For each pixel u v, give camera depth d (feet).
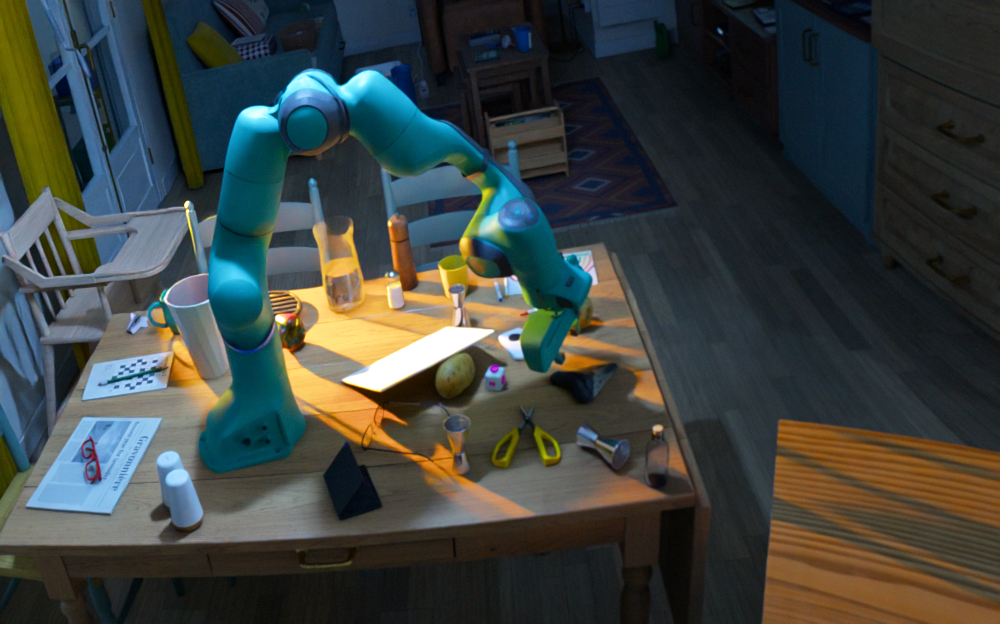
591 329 5.599
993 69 6.127
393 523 4.751
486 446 5.020
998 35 6.034
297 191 15.677
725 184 10.997
